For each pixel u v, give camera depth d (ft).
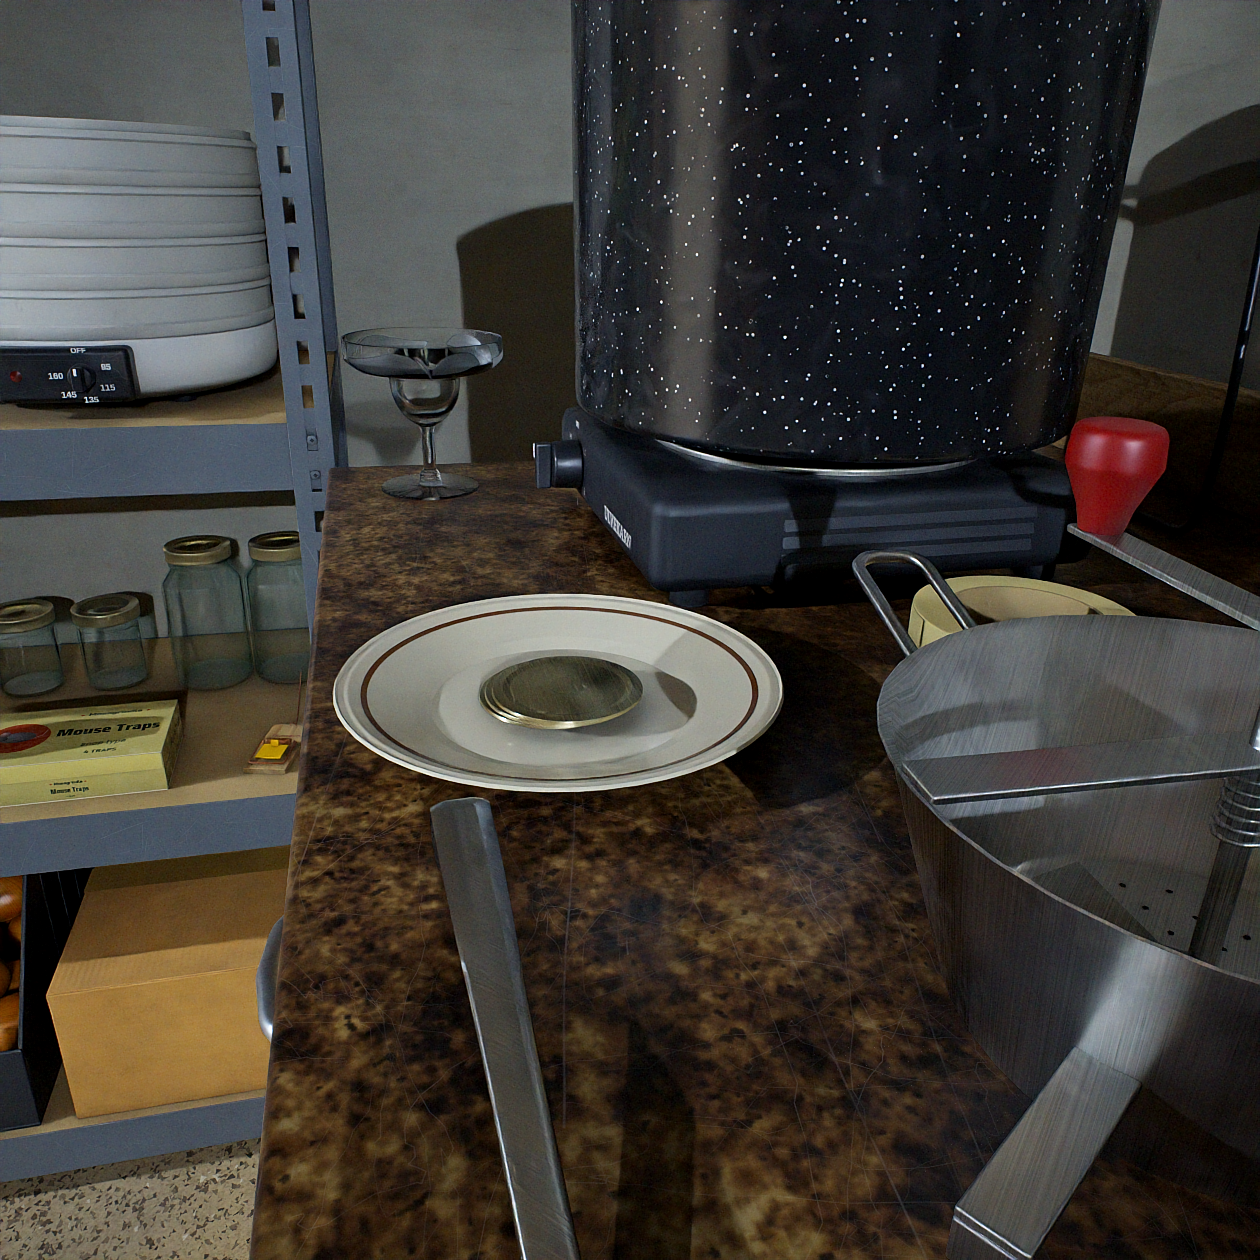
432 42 4.106
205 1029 3.849
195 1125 3.955
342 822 1.284
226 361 3.256
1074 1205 0.820
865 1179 0.837
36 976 3.901
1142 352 3.072
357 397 4.556
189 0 3.871
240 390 3.521
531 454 4.837
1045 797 1.221
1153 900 1.169
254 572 4.746
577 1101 0.901
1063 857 1.231
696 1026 0.985
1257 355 2.676
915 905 1.161
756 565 1.919
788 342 1.753
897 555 1.633
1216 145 2.757
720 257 1.746
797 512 1.899
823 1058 0.952
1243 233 2.692
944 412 1.796
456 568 2.140
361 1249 0.772
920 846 0.918
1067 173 1.711
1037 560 2.081
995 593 1.886
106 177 2.859
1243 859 0.944
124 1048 3.800
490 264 4.474
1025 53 1.590
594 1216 0.801
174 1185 3.999
